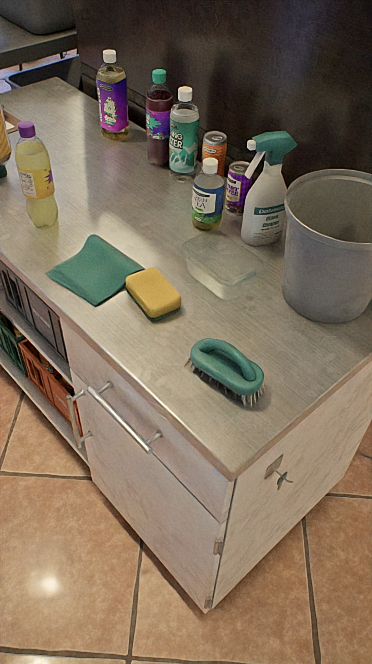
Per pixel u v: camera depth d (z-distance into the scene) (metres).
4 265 1.322
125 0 1.325
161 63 1.335
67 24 1.779
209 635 1.343
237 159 1.296
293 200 0.948
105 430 1.174
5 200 1.224
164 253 1.114
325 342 0.959
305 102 1.078
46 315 1.277
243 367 0.832
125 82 1.341
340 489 1.616
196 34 1.206
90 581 1.419
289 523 1.374
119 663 1.297
